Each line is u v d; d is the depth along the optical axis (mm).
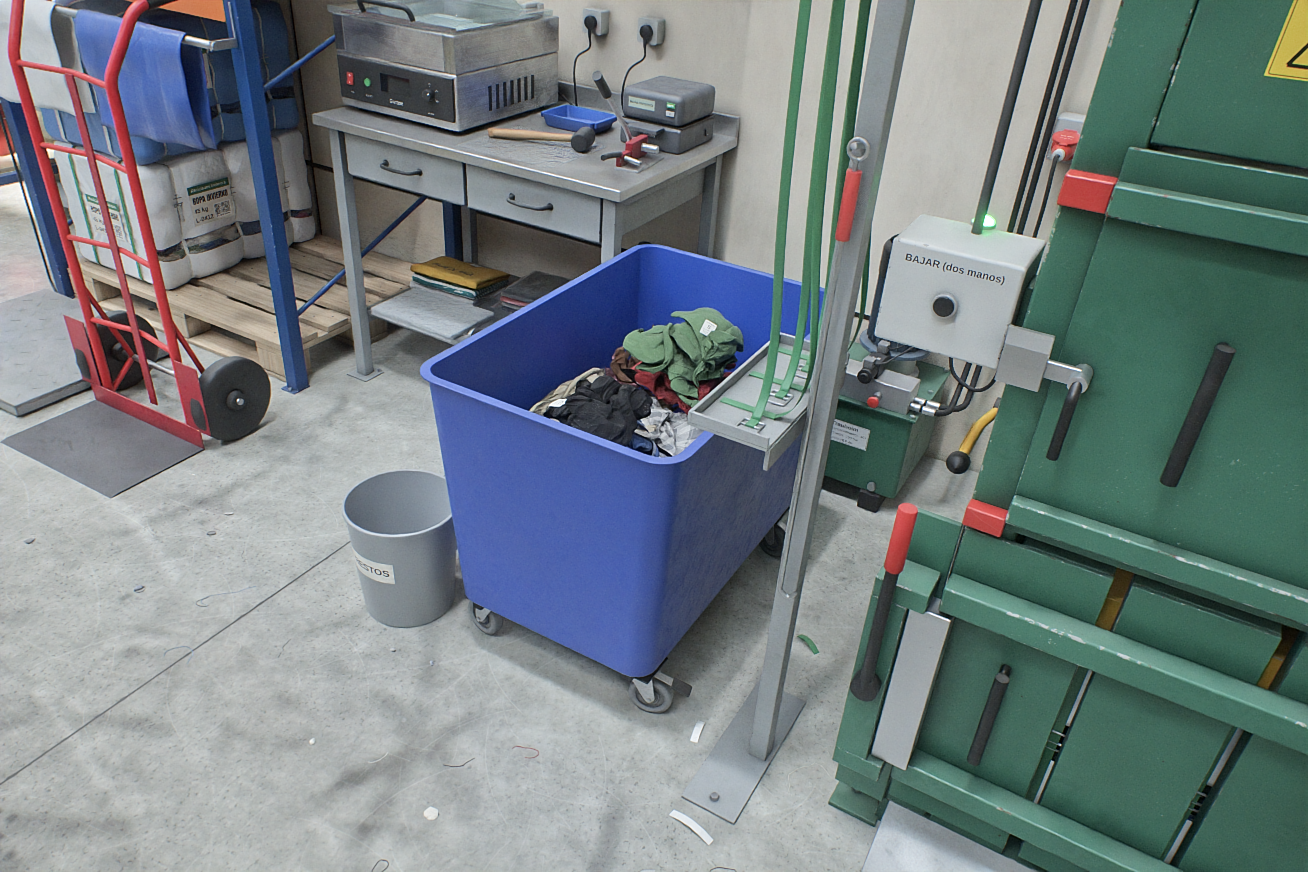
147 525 2606
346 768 1985
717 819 1935
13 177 4274
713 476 1897
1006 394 1424
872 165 1375
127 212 3379
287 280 3047
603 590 1928
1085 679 1635
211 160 3478
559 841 1872
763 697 1967
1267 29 1089
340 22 2808
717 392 1604
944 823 1866
